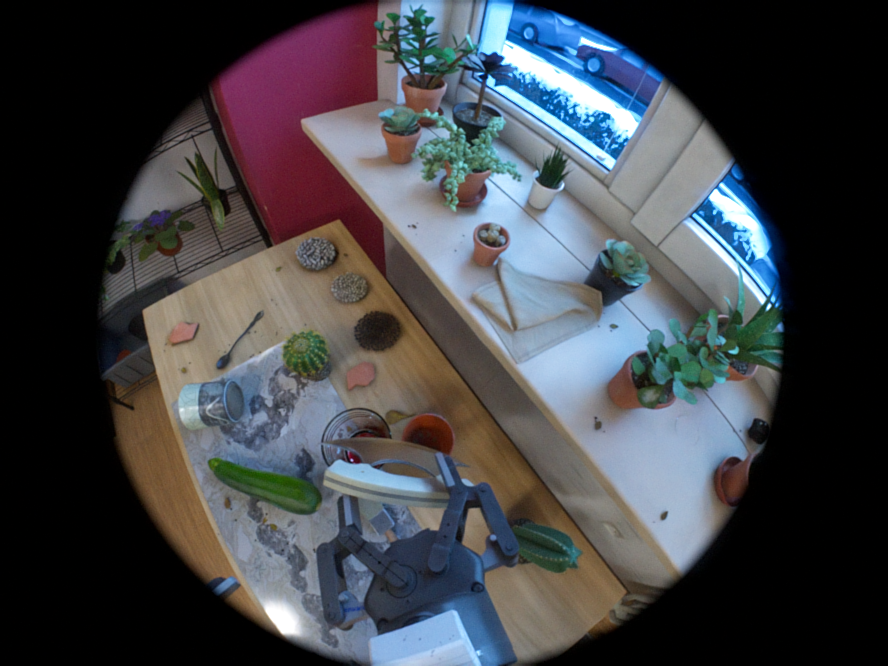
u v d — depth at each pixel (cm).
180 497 101.1
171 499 99.9
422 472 49.8
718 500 35.7
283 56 55.1
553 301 47.2
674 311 50.6
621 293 43.3
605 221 59.2
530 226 55.6
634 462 37.4
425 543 20.0
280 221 90.6
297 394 53.0
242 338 56.6
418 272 116.0
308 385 54.0
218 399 43.6
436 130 67.8
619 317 48.2
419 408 54.7
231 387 46.1
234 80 52.7
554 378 41.7
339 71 65.8
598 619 41.0
